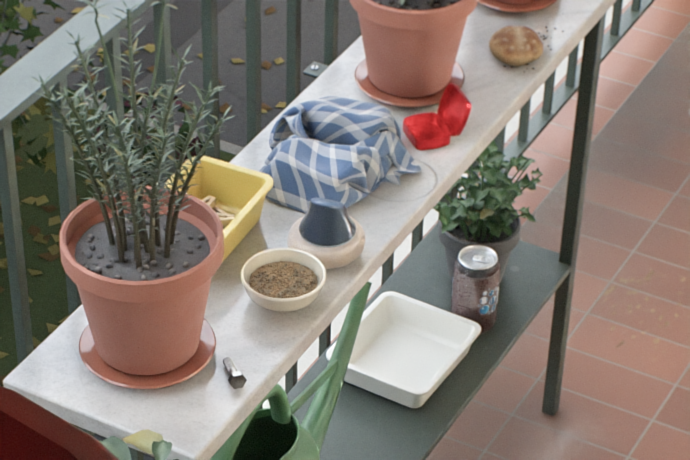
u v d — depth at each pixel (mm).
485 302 2914
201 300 2125
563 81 4021
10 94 2165
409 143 2513
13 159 2211
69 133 2058
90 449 406
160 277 2093
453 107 2520
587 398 3313
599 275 3555
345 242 2305
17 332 2362
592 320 3463
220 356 2213
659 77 4026
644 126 3898
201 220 2164
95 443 407
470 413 3290
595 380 3346
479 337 2959
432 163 2480
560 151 3841
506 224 2919
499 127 2562
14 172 2222
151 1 2319
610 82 4016
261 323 2254
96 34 2253
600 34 2827
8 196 2232
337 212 2285
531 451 3220
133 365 2155
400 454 2774
